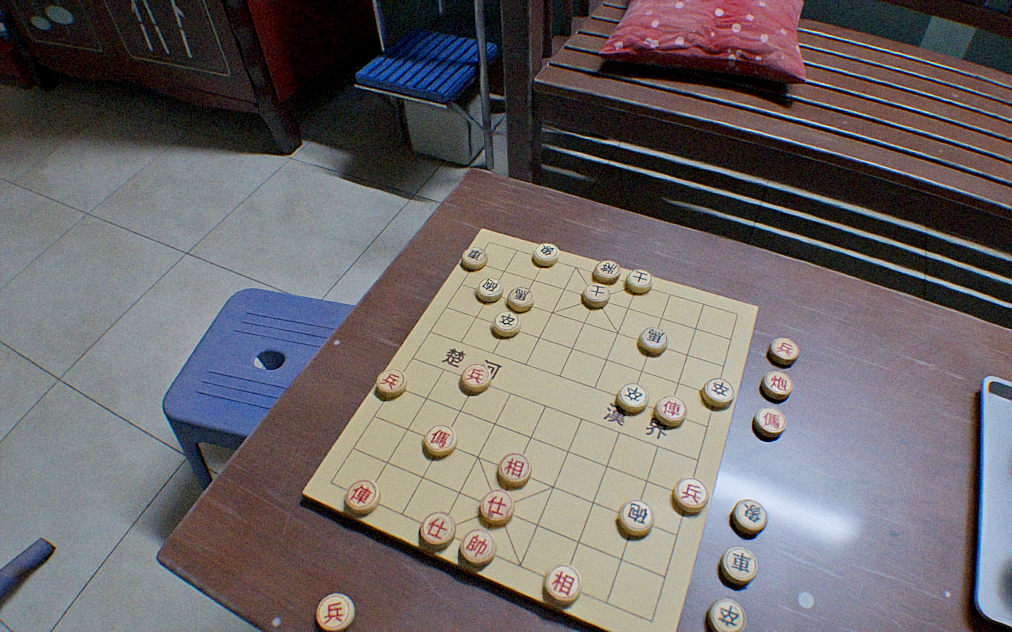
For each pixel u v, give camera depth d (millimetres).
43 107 1873
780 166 936
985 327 627
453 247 720
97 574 923
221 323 906
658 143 1005
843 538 493
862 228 1384
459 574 485
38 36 1723
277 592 477
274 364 1151
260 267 1347
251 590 478
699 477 519
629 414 559
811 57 1057
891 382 587
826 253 1334
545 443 542
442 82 1289
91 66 1720
